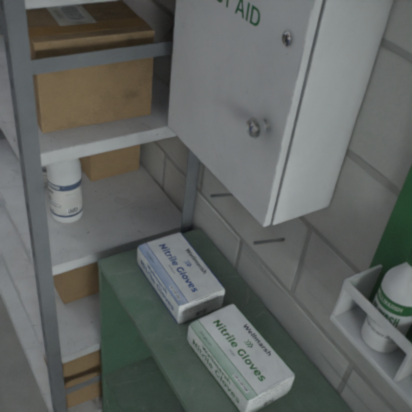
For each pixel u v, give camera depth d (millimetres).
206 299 1271
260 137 914
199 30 988
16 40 1007
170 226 1559
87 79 1210
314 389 1181
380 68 861
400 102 845
